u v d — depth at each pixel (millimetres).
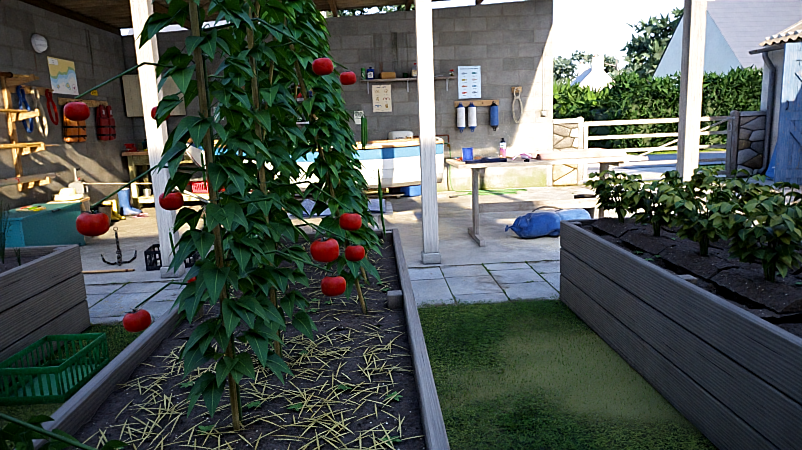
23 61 6115
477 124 9091
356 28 8727
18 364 2724
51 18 6696
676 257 2491
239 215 1174
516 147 9192
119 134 8332
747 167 9475
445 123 9060
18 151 5864
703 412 1992
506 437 2047
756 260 2459
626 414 2169
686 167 4558
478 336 3011
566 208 5445
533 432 2073
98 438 1294
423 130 4391
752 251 1987
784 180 8180
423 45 4277
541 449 1965
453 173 9211
